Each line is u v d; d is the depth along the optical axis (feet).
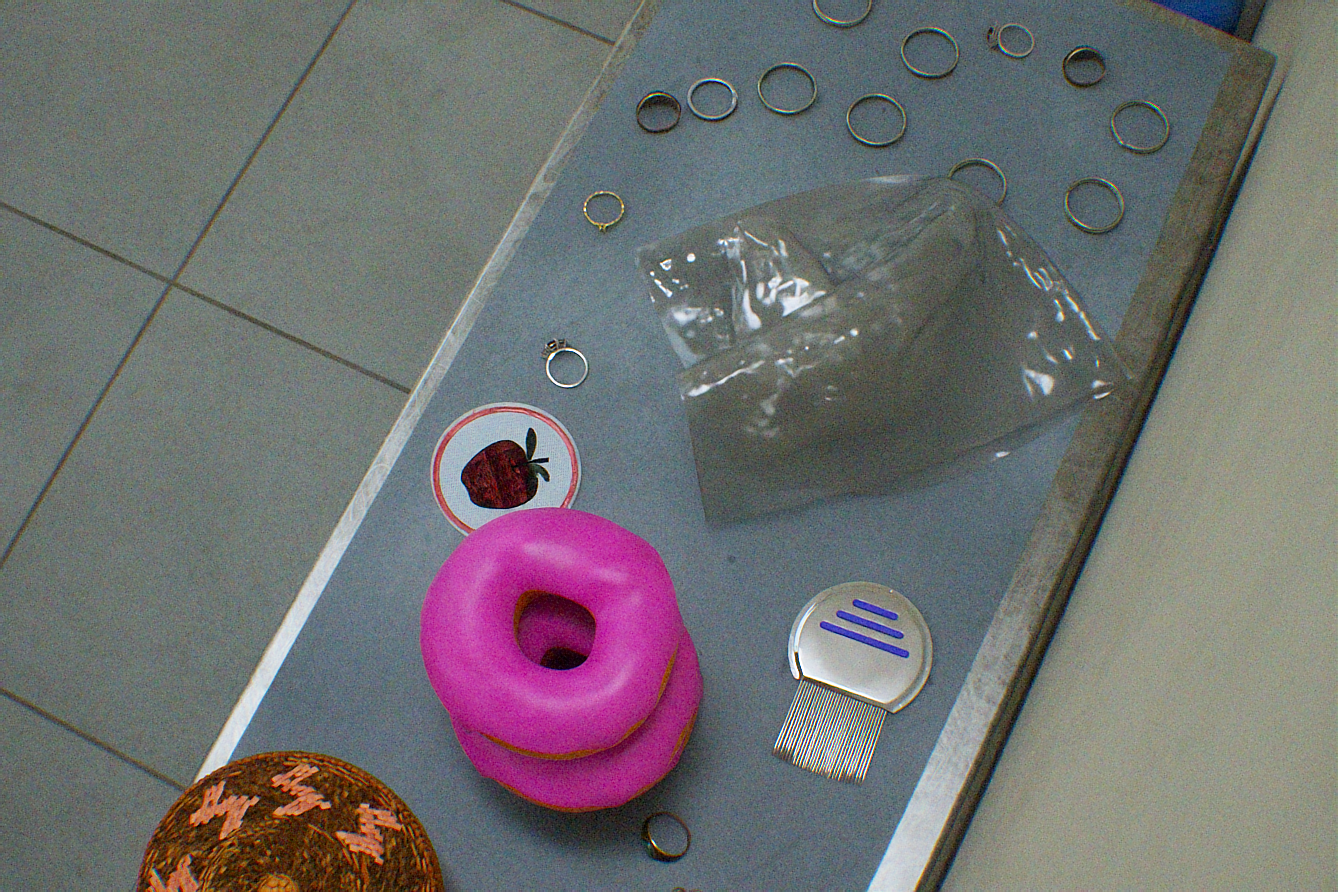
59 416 5.733
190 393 5.756
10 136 6.073
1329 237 1.590
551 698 2.497
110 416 5.732
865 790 2.835
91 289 5.879
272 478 5.662
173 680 5.450
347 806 2.599
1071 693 2.160
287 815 2.592
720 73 3.256
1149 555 1.979
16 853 5.272
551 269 3.129
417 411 3.048
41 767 5.359
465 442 3.021
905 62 3.249
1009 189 3.178
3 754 5.371
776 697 2.884
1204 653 1.265
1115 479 3.196
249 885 2.543
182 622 5.509
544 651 2.684
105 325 5.836
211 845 2.577
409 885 2.564
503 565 2.569
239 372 5.779
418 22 6.204
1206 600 1.376
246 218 5.959
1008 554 2.960
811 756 2.846
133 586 5.547
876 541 2.968
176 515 5.622
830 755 2.846
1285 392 1.447
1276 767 0.864
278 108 6.096
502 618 2.561
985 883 2.109
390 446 3.028
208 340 5.816
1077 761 1.755
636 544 2.584
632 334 3.089
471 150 6.037
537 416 3.035
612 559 2.561
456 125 6.069
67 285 5.884
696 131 3.217
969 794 3.226
